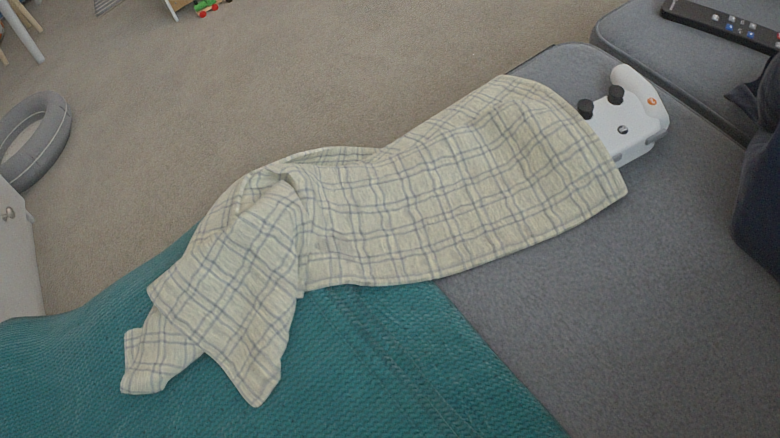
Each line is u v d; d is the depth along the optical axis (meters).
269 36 1.579
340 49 1.451
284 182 0.494
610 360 0.403
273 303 0.438
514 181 0.518
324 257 0.475
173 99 1.513
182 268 0.458
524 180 0.513
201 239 0.493
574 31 1.297
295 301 0.447
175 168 1.328
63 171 1.464
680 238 0.448
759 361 0.365
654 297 0.423
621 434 0.366
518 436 0.375
